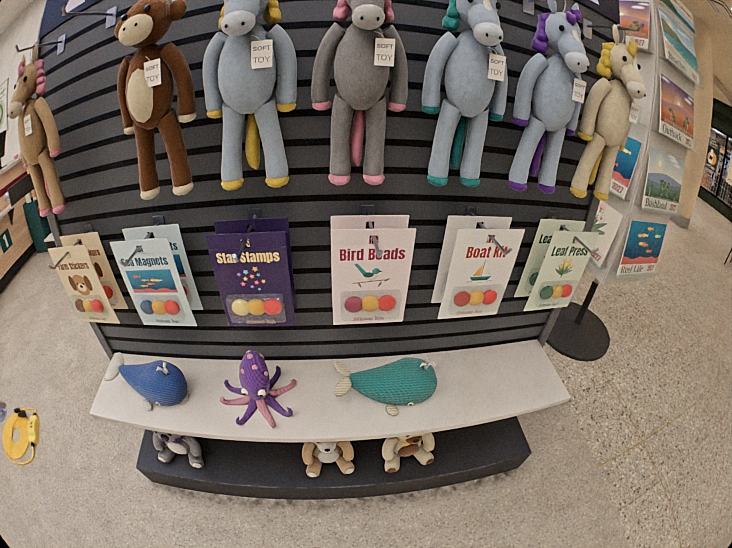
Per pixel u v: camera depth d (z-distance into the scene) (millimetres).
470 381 751
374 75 358
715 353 1202
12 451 530
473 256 566
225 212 566
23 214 1665
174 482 748
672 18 477
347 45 339
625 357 1305
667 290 1812
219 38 314
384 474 816
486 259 574
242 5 265
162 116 359
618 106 393
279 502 810
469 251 559
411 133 529
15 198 352
